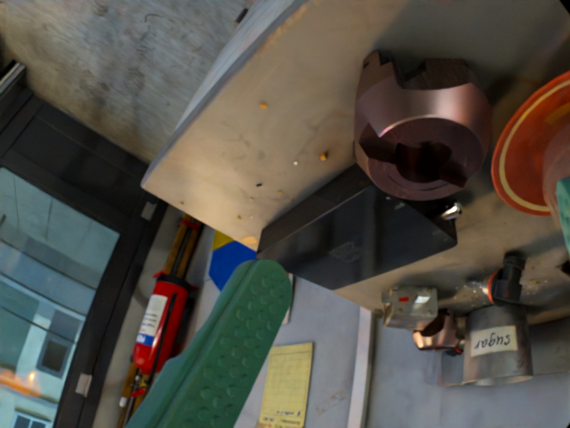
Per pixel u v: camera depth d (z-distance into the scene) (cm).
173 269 147.5
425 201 16.4
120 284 138.7
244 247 107.9
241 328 7.5
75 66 117.4
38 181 125.7
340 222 17.6
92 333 122.8
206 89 21.9
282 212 22.3
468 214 18.4
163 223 163.0
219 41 102.3
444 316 31.4
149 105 132.9
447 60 10.5
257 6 30.2
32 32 101.7
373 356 55.1
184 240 154.9
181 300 122.3
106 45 107.5
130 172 159.6
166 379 6.6
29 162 124.6
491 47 9.7
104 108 137.9
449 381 39.8
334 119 14.8
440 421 38.7
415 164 12.1
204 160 19.1
